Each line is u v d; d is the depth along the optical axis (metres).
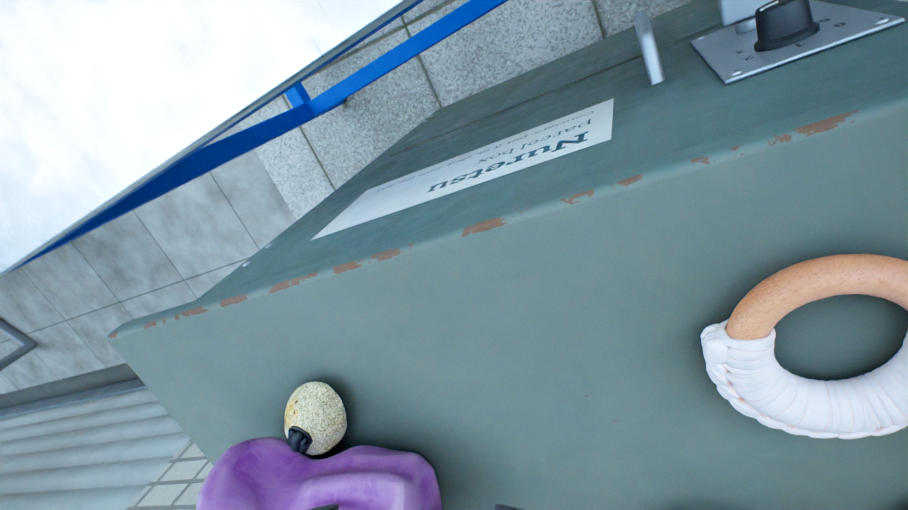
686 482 0.237
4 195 0.373
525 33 0.819
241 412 0.313
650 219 0.179
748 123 0.211
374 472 0.244
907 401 0.167
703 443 0.223
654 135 0.249
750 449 0.217
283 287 0.248
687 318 0.194
